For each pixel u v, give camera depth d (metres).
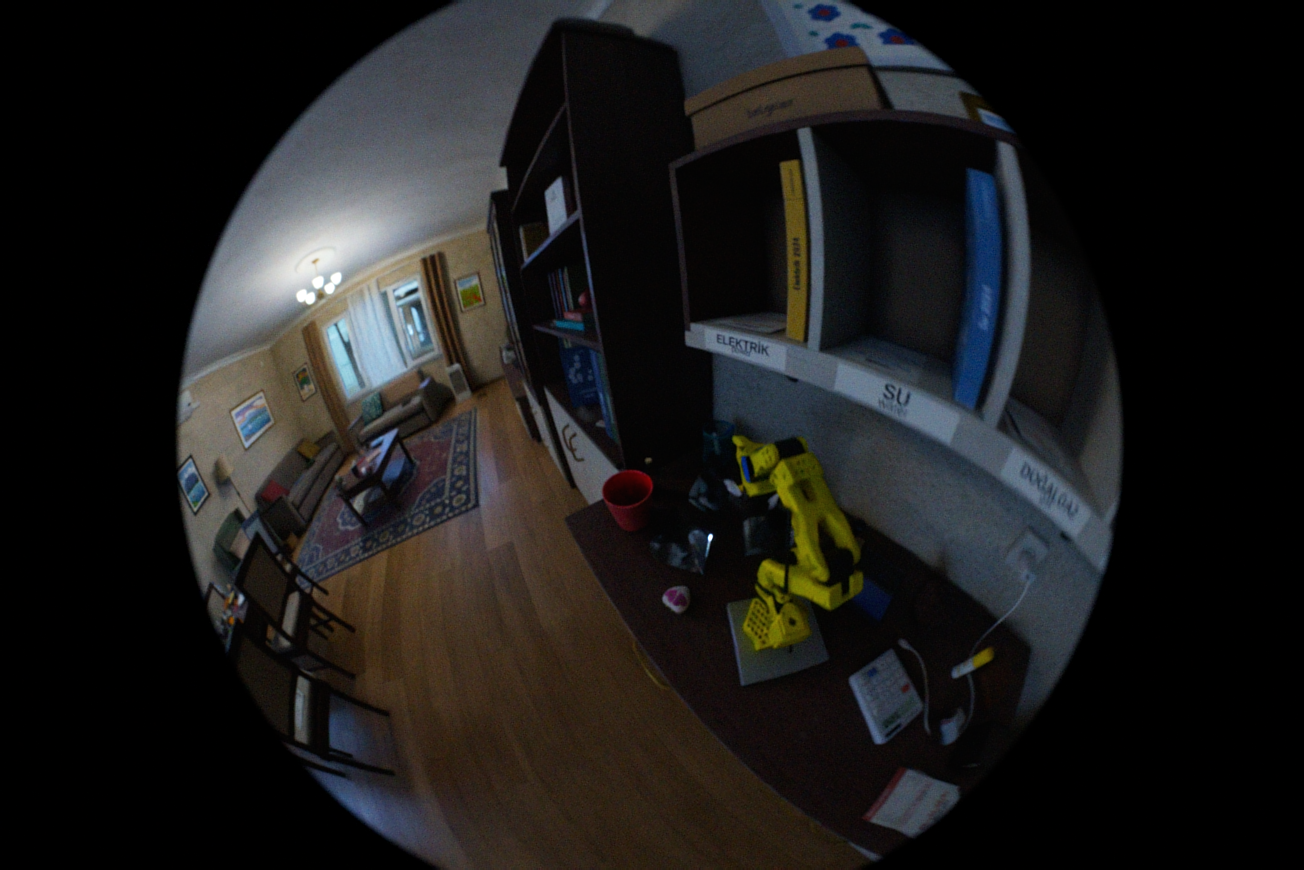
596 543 0.547
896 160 0.105
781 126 0.137
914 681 0.170
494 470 2.100
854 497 0.501
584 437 0.946
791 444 0.276
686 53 0.191
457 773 0.306
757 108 0.145
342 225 0.786
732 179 0.322
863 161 0.144
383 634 0.795
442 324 3.354
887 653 0.232
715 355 0.736
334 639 0.588
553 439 1.602
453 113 0.497
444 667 0.758
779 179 0.291
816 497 0.249
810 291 0.262
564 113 0.279
